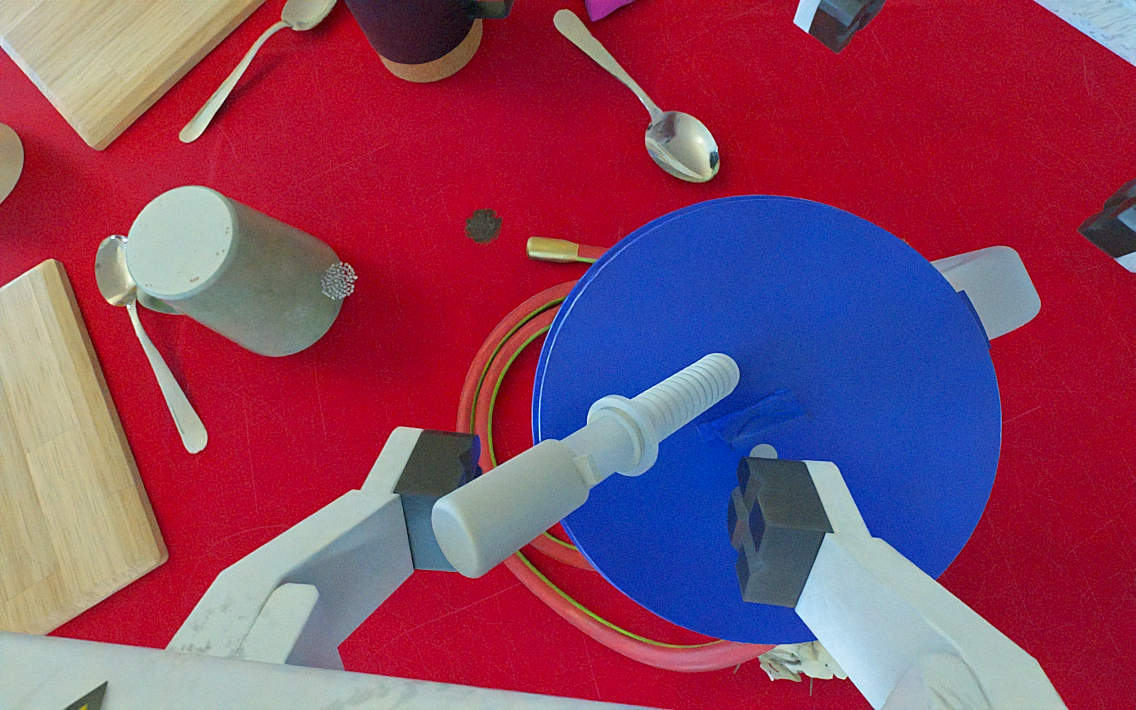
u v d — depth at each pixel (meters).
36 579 0.357
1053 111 0.356
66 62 0.448
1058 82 0.359
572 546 0.328
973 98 0.364
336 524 0.076
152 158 0.434
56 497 0.368
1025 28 0.370
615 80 0.399
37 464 0.375
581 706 0.050
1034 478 0.312
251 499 0.365
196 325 0.397
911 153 0.361
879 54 0.379
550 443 0.081
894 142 0.364
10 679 0.050
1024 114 0.358
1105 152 0.346
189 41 0.439
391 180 0.404
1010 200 0.347
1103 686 0.288
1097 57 0.360
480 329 0.371
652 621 0.320
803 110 0.377
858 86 0.376
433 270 0.384
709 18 0.401
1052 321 0.329
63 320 0.399
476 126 0.405
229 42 0.449
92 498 0.365
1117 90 0.353
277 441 0.371
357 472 0.360
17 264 0.428
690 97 0.389
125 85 0.436
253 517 0.362
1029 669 0.060
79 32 0.454
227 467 0.372
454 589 0.337
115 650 0.054
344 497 0.081
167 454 0.379
